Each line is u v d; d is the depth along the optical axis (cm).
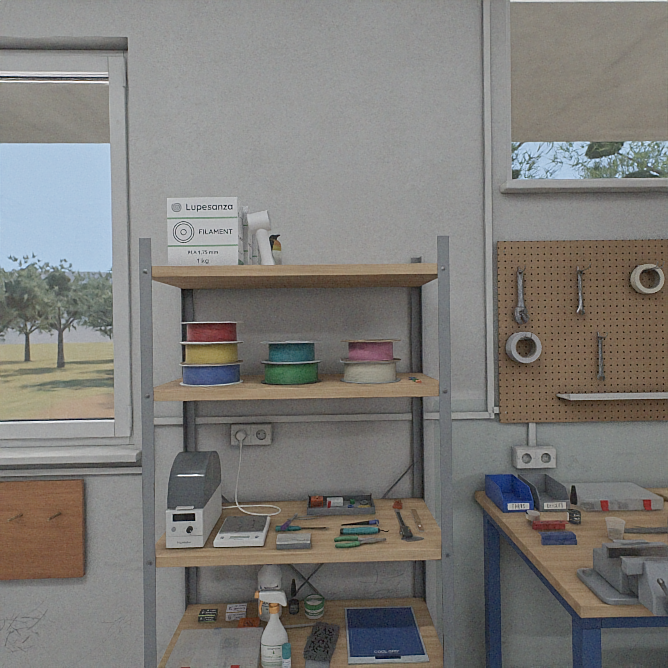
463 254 171.8
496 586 162.9
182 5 168.9
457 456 172.0
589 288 170.8
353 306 170.8
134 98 168.6
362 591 171.2
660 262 171.5
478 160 171.9
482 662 172.4
